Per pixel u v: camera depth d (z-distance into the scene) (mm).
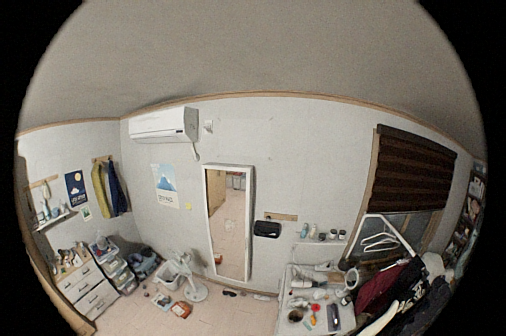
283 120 1040
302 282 967
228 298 1434
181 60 484
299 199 1142
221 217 1215
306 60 486
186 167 1338
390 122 801
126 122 1468
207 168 1139
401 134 729
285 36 340
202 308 1223
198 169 1308
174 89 873
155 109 1286
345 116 913
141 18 160
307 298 849
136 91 735
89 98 510
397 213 865
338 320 557
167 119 1042
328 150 1005
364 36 216
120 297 910
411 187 784
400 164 794
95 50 168
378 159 873
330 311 665
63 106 351
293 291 943
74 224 780
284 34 329
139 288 1219
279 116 1041
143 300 1058
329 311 668
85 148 1005
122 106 1000
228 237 1250
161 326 790
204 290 1487
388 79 394
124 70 409
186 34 307
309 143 1031
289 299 866
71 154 797
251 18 260
